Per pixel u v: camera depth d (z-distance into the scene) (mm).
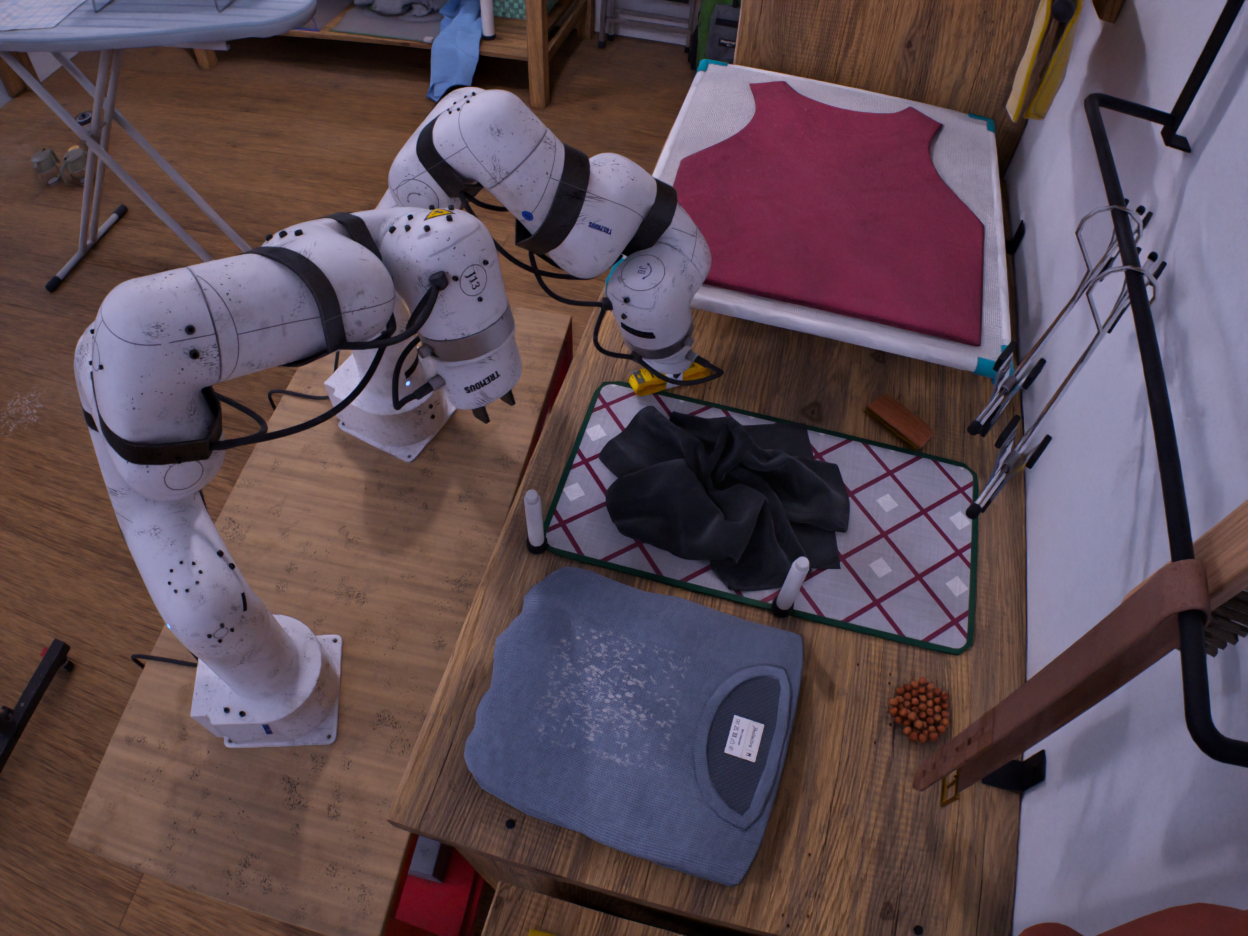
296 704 799
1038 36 716
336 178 2649
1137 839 503
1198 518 537
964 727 746
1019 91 764
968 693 766
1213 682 470
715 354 1016
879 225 984
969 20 1097
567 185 709
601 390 973
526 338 1199
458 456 1074
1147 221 628
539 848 680
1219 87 595
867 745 737
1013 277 1123
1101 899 521
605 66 3102
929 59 1165
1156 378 441
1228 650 463
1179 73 677
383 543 996
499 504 1032
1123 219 529
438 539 1001
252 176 2661
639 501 867
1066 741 656
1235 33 572
